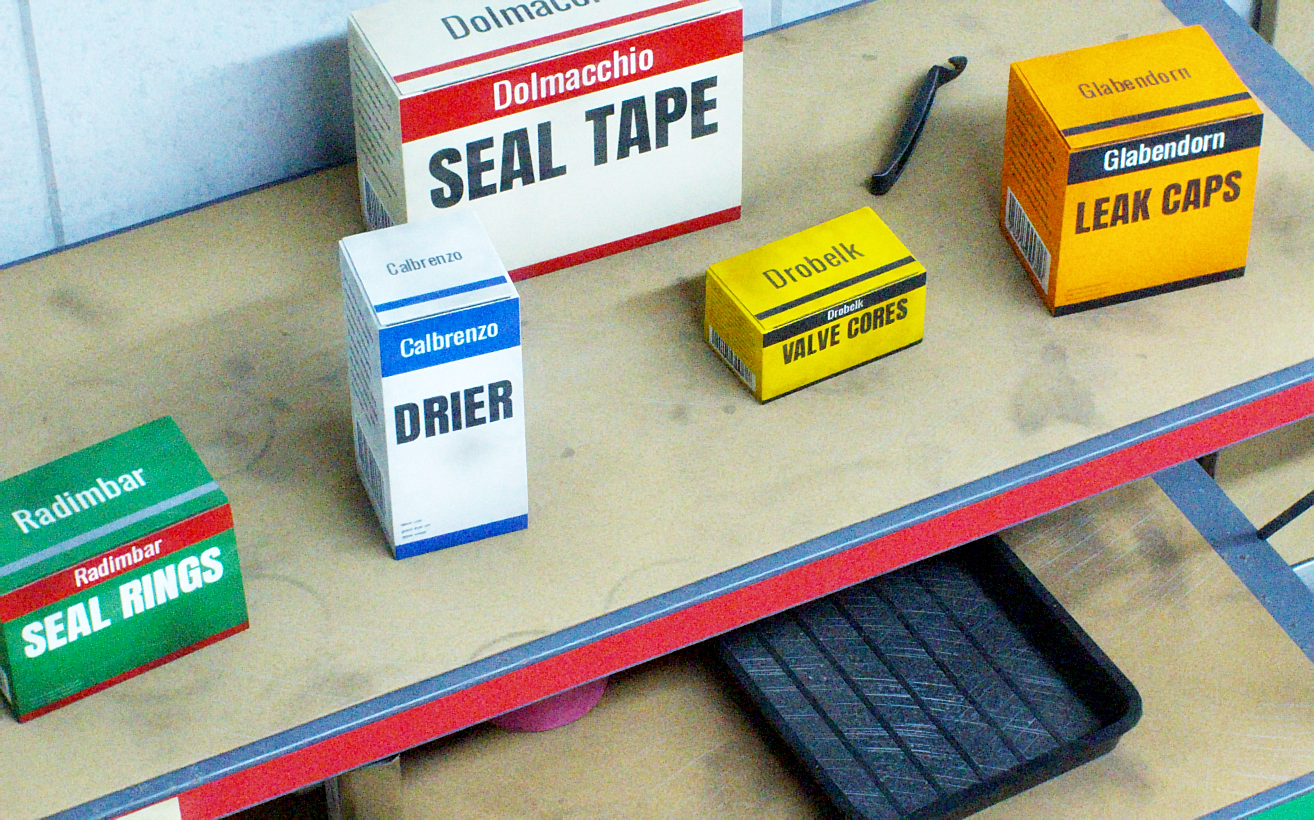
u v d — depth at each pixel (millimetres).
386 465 1711
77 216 1947
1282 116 2010
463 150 1831
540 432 1818
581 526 1768
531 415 1828
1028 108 1851
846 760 2104
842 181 1966
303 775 1680
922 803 2080
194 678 1694
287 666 1699
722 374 1850
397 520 1732
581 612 1725
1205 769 2104
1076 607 2201
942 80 2026
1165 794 2090
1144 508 2265
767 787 2094
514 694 1714
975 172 1971
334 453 1807
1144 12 2079
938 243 1927
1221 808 2083
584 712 2132
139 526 1646
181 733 1668
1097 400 1835
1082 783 2096
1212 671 2161
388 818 1996
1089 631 2186
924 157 1981
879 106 2015
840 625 2185
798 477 1793
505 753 2115
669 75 1856
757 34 2068
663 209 1914
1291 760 2109
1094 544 2242
